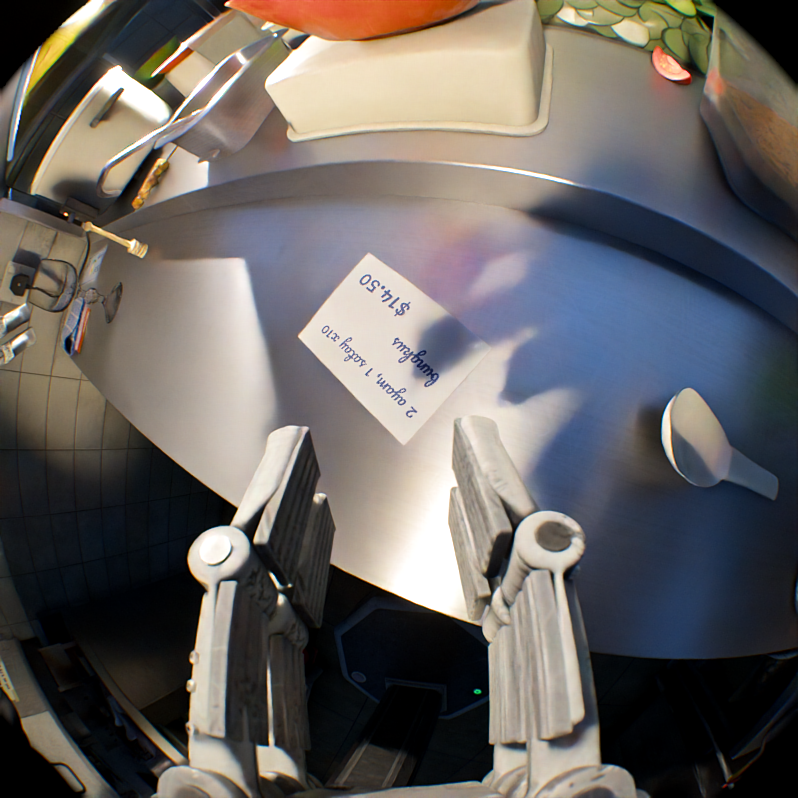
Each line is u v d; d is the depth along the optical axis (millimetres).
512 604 60
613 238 157
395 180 183
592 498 156
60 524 510
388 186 193
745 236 92
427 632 692
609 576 147
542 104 129
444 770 837
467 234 186
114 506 716
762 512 110
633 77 108
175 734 426
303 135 182
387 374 196
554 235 169
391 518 190
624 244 155
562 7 97
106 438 671
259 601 61
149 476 850
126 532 765
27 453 407
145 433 278
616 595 144
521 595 56
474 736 833
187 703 524
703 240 109
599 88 120
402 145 161
